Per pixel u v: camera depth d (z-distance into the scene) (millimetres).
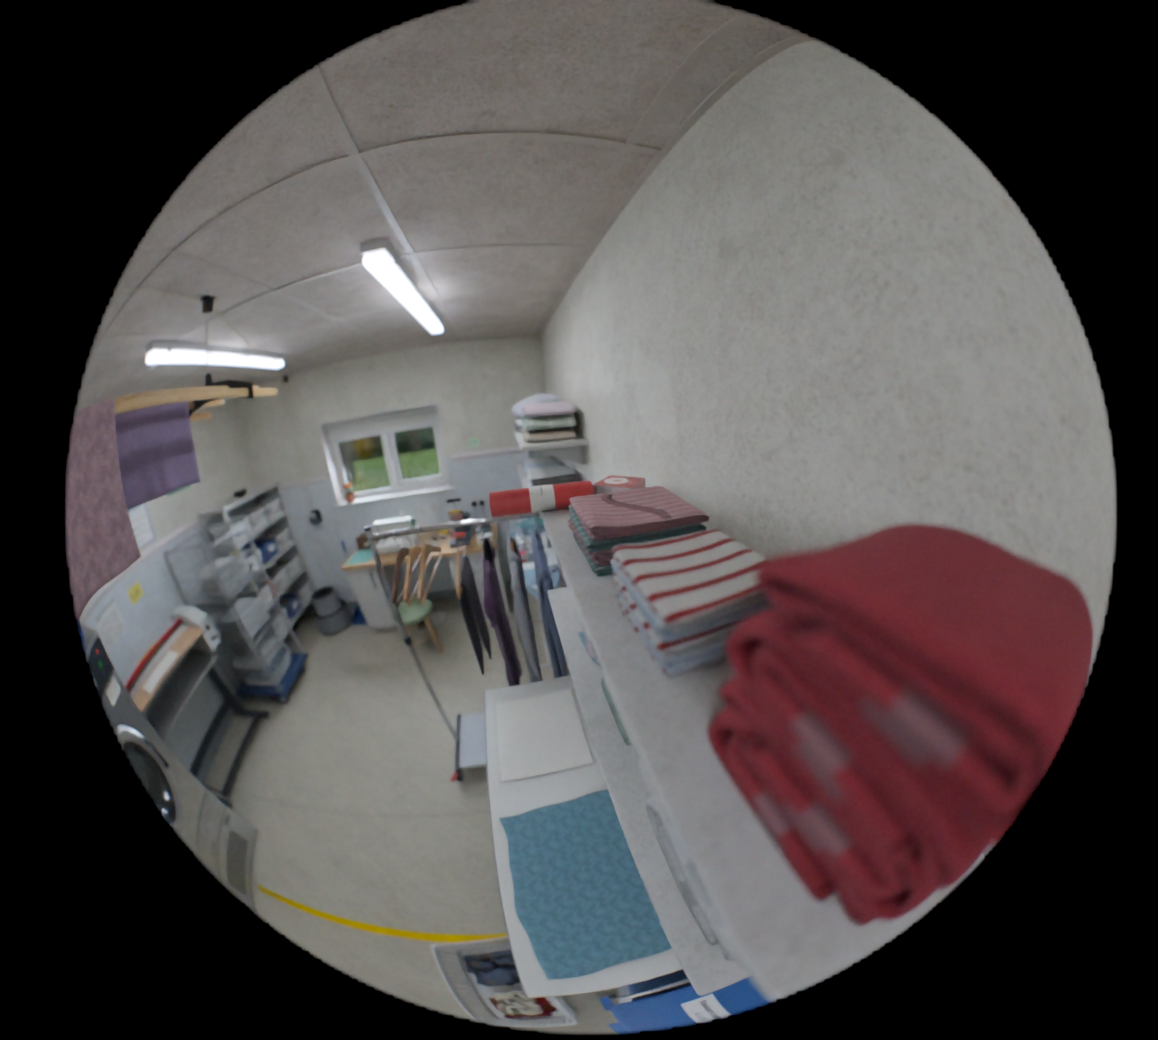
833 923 56
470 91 245
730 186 367
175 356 602
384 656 2380
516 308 1778
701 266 515
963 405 178
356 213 527
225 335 844
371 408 2483
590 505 593
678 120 356
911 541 141
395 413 2596
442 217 681
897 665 86
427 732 1728
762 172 297
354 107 179
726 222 413
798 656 142
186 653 1067
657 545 415
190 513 1427
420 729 1743
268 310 852
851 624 112
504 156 467
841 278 268
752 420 493
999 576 90
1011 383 121
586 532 530
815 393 360
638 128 392
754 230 365
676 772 207
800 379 379
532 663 1226
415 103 235
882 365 257
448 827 1146
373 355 2334
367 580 2447
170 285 281
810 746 115
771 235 340
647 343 804
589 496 647
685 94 275
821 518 385
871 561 129
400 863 887
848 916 53
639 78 245
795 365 381
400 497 2779
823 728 119
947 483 210
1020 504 132
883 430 276
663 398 779
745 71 174
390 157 368
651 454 901
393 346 2208
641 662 331
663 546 413
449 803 1283
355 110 188
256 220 339
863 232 212
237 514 2007
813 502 396
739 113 259
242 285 575
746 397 495
